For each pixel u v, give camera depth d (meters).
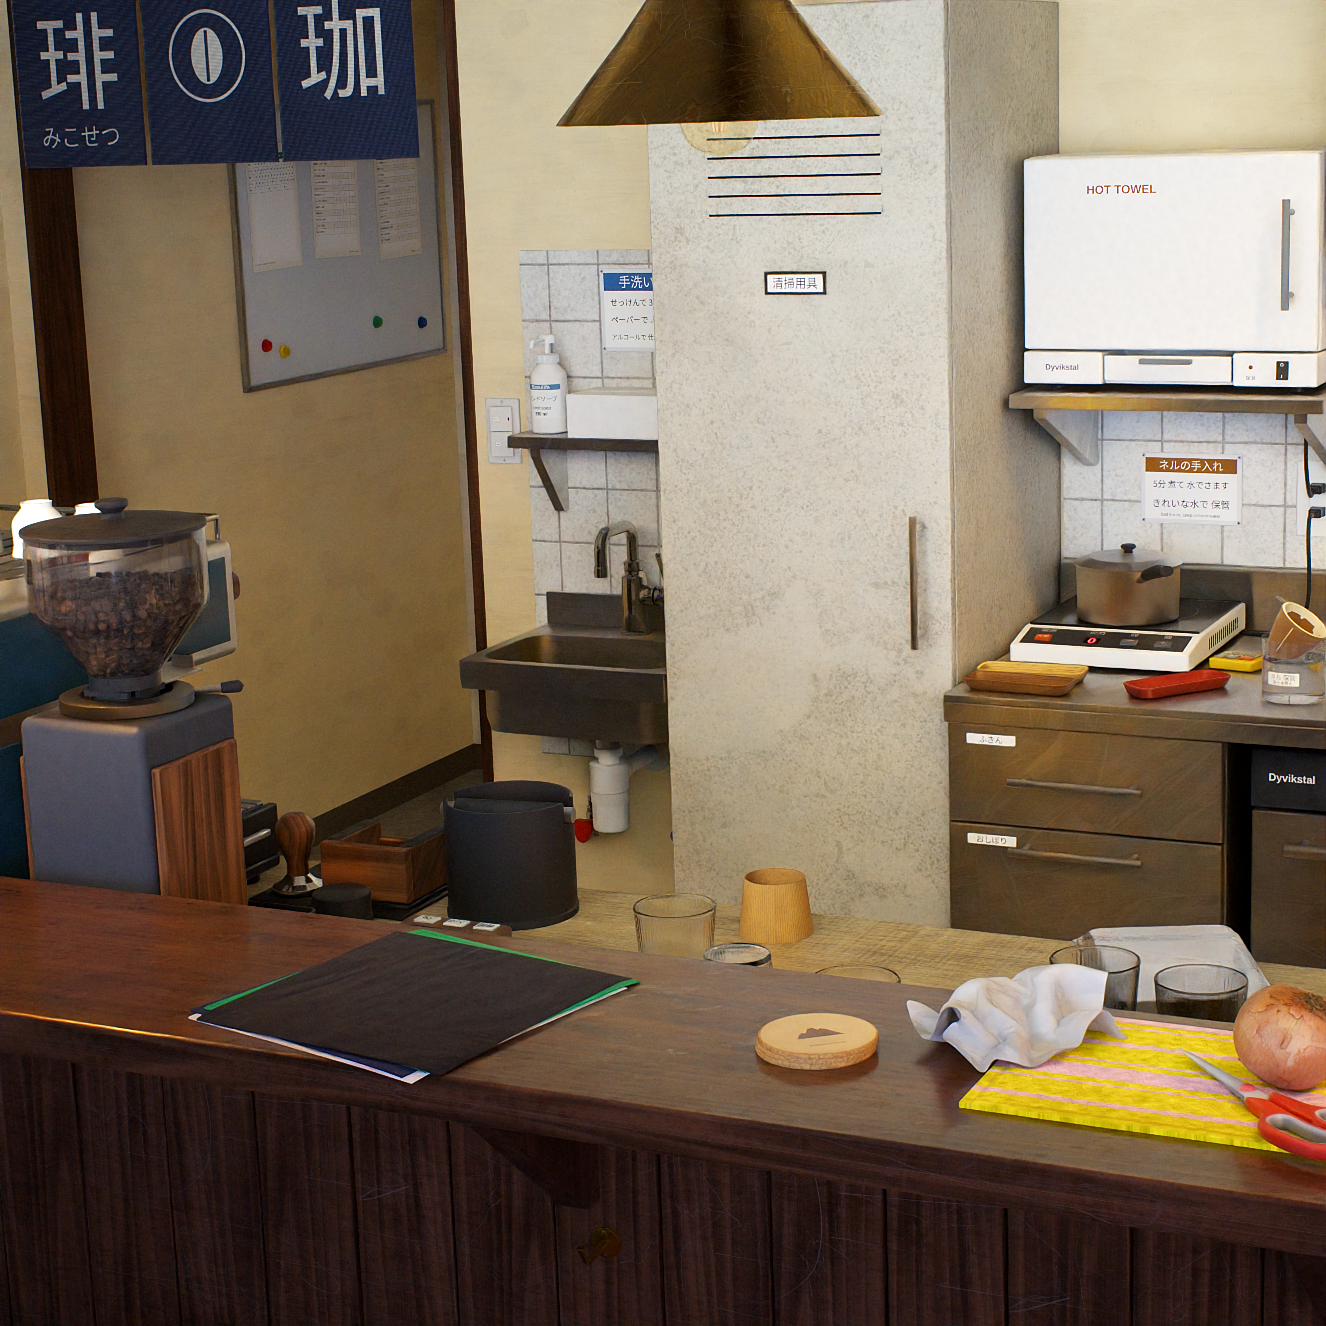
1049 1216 2.038
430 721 6.827
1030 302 4.059
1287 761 3.782
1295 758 3.776
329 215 6.243
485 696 4.947
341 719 6.443
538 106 4.659
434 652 6.825
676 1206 2.185
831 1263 2.131
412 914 2.864
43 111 5.048
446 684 6.890
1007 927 3.943
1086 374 4.044
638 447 4.556
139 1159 2.430
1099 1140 1.783
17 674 2.583
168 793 2.481
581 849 4.934
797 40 1.807
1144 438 4.298
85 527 2.472
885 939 2.727
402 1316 2.334
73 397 5.323
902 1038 1.988
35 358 5.254
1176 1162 1.743
